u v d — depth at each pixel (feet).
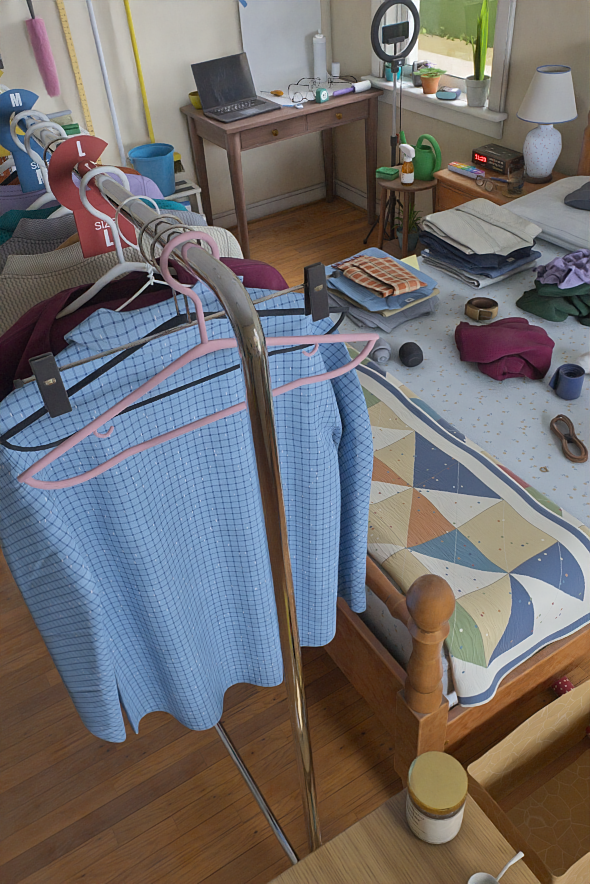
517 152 10.277
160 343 2.676
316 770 5.942
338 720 6.265
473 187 9.968
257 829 5.619
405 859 3.451
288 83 13.325
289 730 6.227
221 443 3.118
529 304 7.382
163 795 5.875
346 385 3.278
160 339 2.670
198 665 3.726
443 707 4.545
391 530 5.111
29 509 2.698
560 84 9.047
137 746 6.215
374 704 5.350
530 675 5.240
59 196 2.792
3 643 7.143
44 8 10.950
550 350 6.523
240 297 1.930
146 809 5.798
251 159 14.013
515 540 5.029
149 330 2.638
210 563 3.562
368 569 4.527
